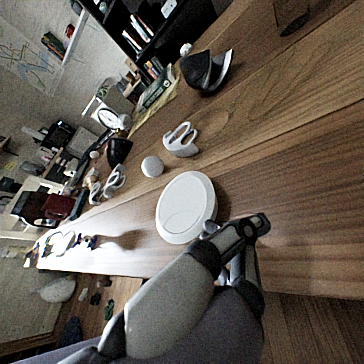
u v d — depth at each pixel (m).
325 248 0.100
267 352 0.576
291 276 0.105
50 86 1.899
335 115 0.132
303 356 0.518
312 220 0.111
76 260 0.370
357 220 0.096
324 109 0.140
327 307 0.529
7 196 1.703
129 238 0.259
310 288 0.097
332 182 0.113
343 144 0.119
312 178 0.122
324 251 0.100
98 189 0.438
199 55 0.245
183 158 0.258
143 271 0.202
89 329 1.326
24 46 1.555
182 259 0.059
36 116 2.293
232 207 0.158
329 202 0.109
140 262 0.214
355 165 0.109
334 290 0.090
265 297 0.649
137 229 0.255
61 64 1.544
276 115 0.172
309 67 0.171
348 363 0.458
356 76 0.134
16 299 1.646
